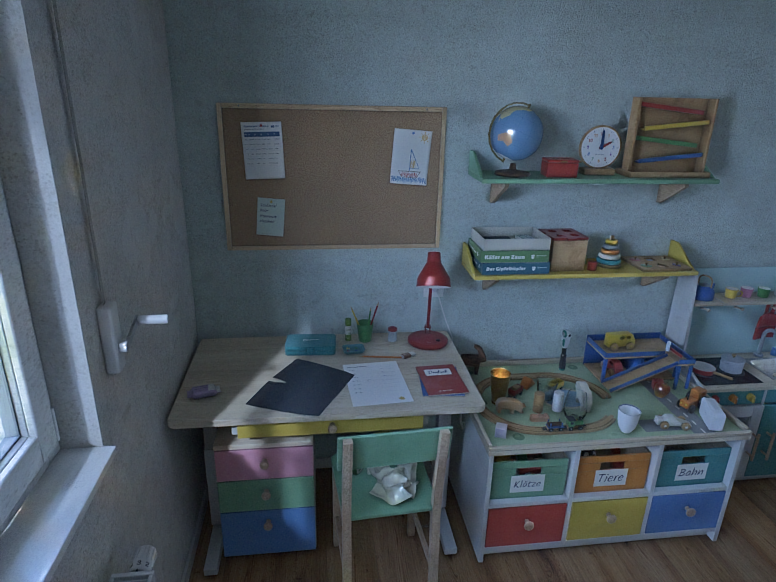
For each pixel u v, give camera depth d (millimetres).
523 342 2565
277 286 2314
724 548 2245
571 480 2072
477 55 2101
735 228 2504
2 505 1005
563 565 2145
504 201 2316
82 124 1221
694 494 2176
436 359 2209
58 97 1109
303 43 2008
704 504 2202
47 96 1063
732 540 2286
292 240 2242
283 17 1971
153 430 1691
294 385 1991
